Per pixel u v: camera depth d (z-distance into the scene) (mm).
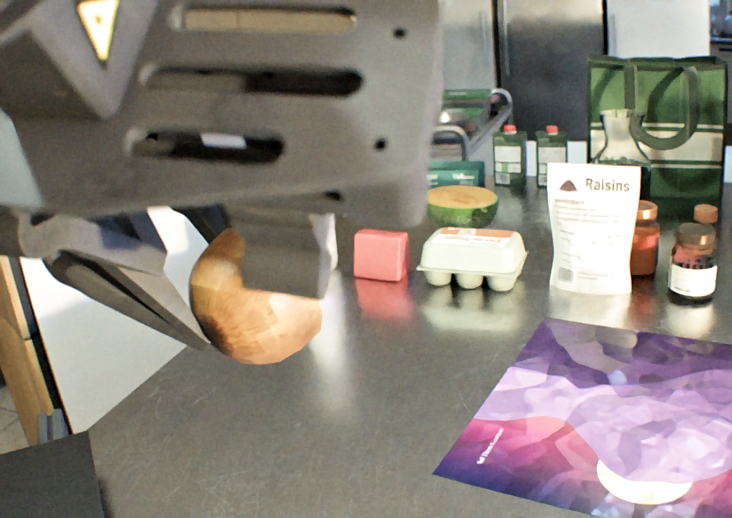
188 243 1634
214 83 142
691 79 1198
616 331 853
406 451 668
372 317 967
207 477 652
